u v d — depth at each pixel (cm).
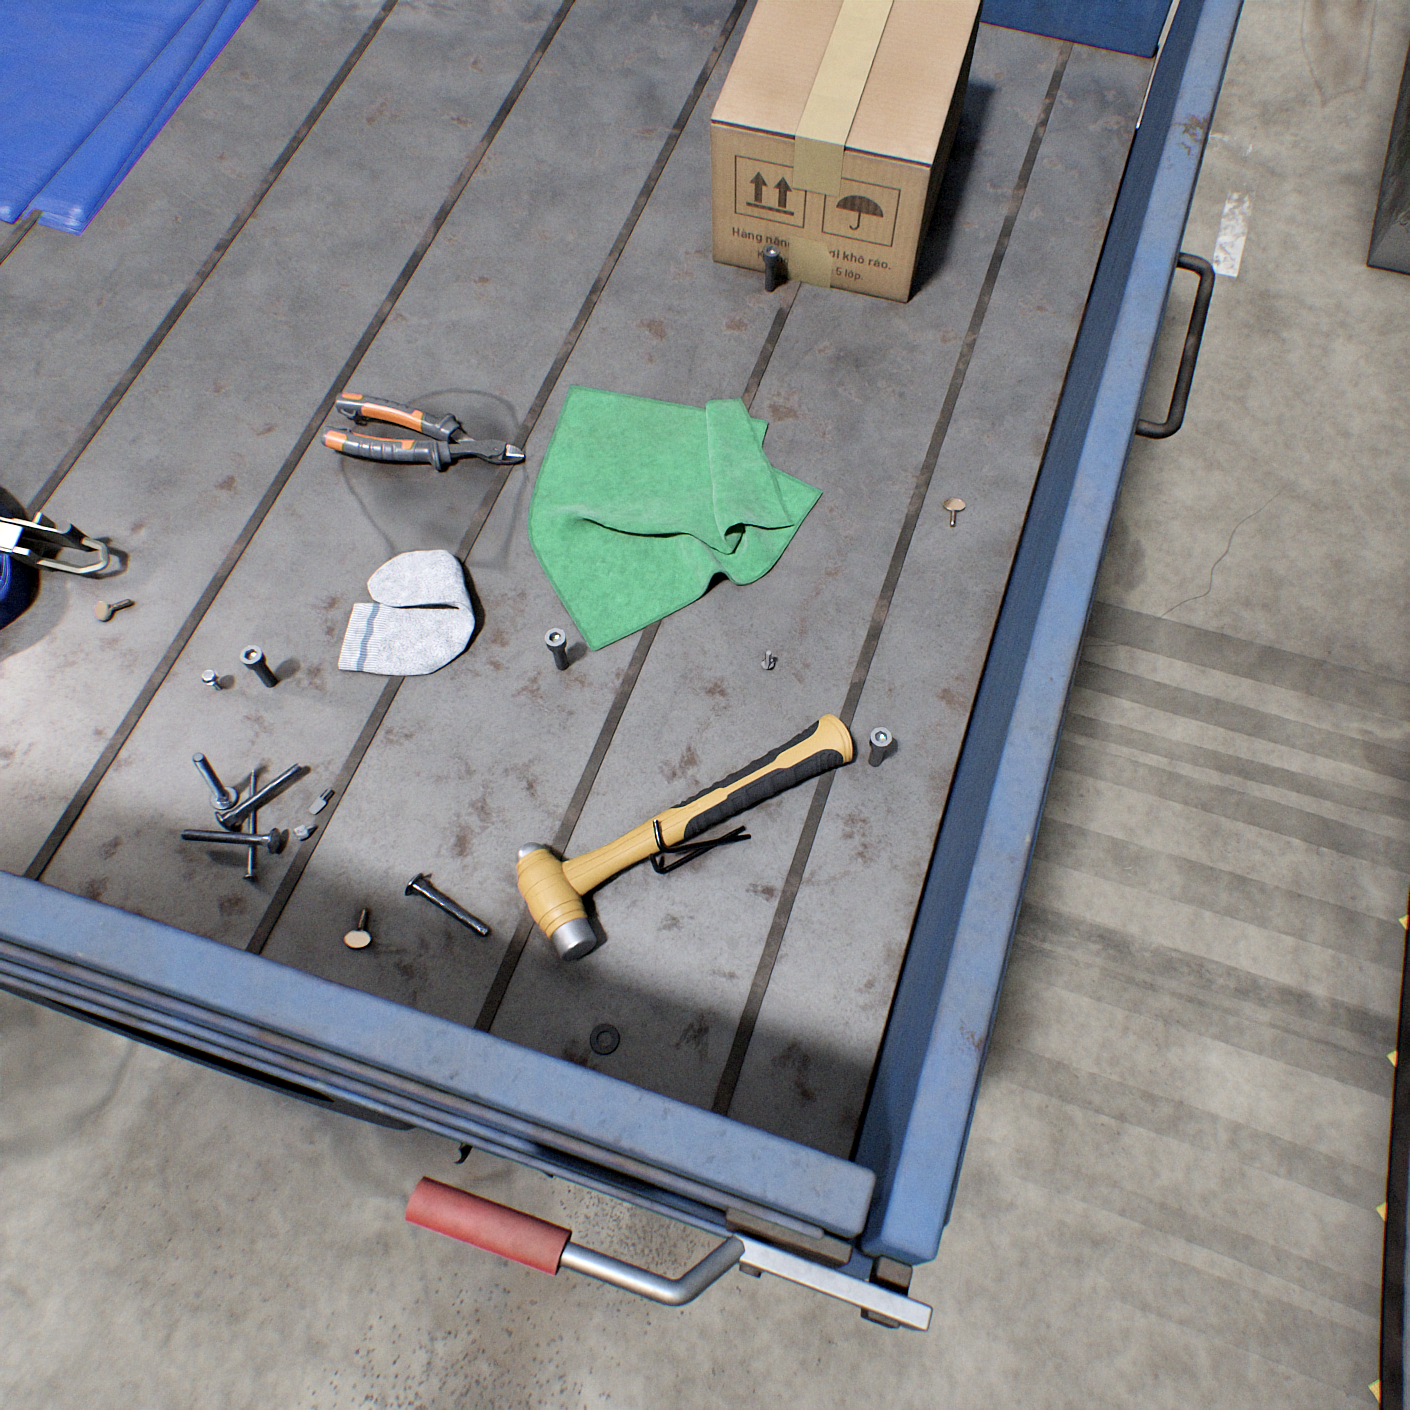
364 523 119.7
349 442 120.5
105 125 142.5
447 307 132.1
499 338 130.3
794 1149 60.8
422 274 134.1
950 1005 64.0
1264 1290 158.5
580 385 127.8
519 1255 60.6
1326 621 202.3
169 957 64.6
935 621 115.9
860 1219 59.5
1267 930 179.1
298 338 129.8
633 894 103.5
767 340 130.7
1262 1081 169.8
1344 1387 154.3
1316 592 204.8
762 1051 98.0
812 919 102.8
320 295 132.5
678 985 100.2
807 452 124.4
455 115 145.1
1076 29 150.7
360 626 113.6
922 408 127.1
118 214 136.9
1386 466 216.4
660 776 108.4
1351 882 182.6
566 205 139.0
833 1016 99.3
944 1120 61.5
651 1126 61.2
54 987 81.5
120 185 138.8
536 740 109.7
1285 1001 174.7
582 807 106.8
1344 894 181.8
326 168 140.8
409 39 150.6
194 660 112.8
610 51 150.4
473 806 106.9
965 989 64.4
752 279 134.6
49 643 113.3
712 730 110.4
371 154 142.0
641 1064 97.4
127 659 112.7
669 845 103.3
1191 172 91.5
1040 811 72.1
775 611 116.1
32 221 135.9
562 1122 61.3
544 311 132.1
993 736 81.1
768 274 131.6
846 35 125.0
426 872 104.2
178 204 137.8
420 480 122.1
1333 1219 162.3
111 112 143.4
